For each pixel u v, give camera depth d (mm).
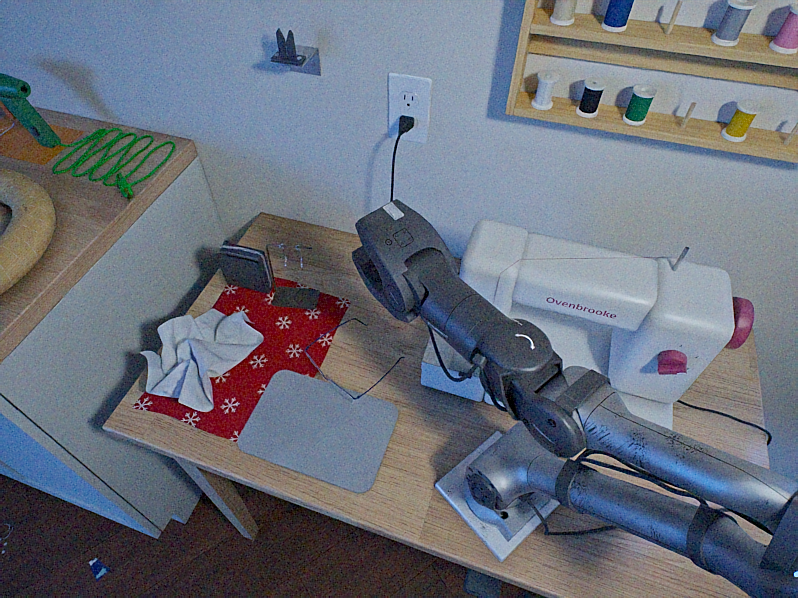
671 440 420
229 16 842
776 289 874
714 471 388
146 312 1070
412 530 735
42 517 1477
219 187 1163
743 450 799
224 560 1397
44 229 853
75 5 929
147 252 1028
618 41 632
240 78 925
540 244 710
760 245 824
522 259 696
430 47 769
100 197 963
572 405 476
